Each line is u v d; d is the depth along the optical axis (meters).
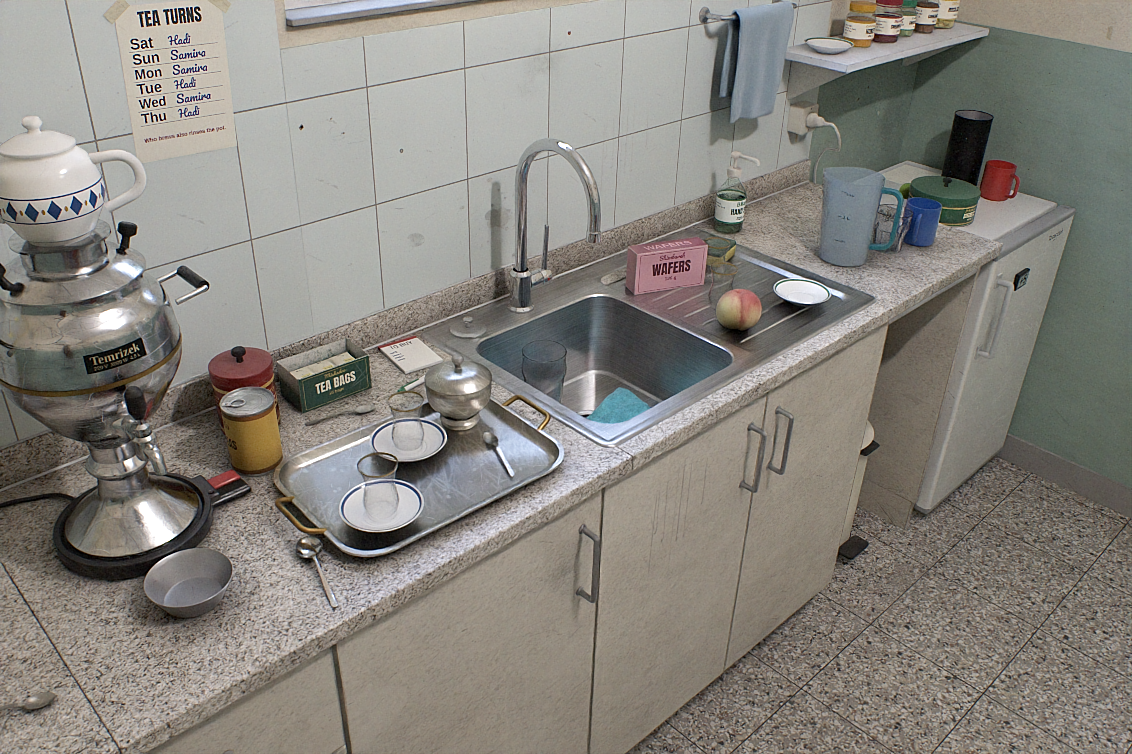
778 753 2.060
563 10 1.768
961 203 2.392
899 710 2.164
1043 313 2.726
